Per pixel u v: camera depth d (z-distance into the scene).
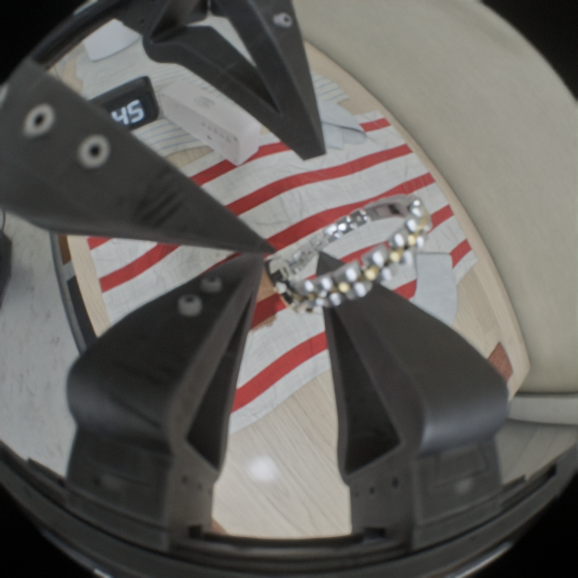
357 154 0.366
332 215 0.338
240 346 0.077
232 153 0.315
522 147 0.220
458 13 0.144
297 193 0.338
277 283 0.086
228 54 0.061
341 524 0.256
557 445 0.223
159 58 0.061
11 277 0.347
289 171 0.343
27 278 0.355
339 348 0.078
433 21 0.192
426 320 0.054
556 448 0.220
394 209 0.095
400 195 0.089
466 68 0.217
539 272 0.284
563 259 0.229
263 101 0.068
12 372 0.310
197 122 0.299
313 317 0.308
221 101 0.282
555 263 0.246
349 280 0.061
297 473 0.268
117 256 0.291
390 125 0.393
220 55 0.060
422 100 0.330
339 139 0.356
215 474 0.057
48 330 0.347
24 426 0.290
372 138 0.379
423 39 0.237
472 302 0.345
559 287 0.250
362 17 0.285
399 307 0.059
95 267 0.283
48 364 0.335
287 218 0.328
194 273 0.300
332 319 0.083
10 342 0.322
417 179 0.374
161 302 0.054
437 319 0.054
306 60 0.056
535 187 0.233
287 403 0.285
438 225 0.361
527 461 0.270
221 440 0.063
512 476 0.273
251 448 0.269
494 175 0.294
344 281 0.061
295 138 0.077
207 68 0.061
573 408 0.218
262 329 0.298
